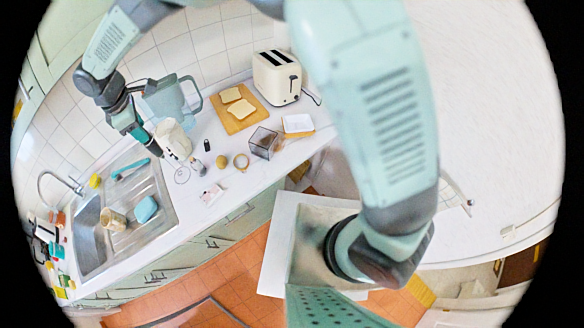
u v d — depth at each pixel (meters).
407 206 0.110
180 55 0.547
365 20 0.059
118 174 0.496
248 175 0.545
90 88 0.114
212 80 0.751
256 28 0.689
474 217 0.316
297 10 0.062
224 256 1.091
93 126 0.390
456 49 0.220
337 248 0.271
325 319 0.114
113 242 0.331
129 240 0.358
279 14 0.101
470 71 0.214
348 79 0.075
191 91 0.709
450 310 0.433
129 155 0.553
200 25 0.511
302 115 0.650
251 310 0.847
